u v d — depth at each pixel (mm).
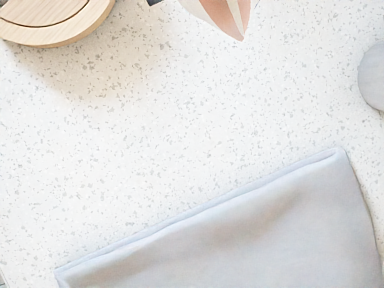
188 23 225
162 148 236
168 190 242
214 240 244
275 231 252
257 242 252
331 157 245
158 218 244
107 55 221
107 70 222
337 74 248
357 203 256
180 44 227
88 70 220
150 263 241
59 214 232
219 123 240
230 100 238
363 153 262
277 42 237
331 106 251
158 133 234
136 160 235
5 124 218
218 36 230
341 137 256
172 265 244
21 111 218
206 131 239
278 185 240
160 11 221
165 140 236
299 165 251
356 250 261
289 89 244
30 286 237
